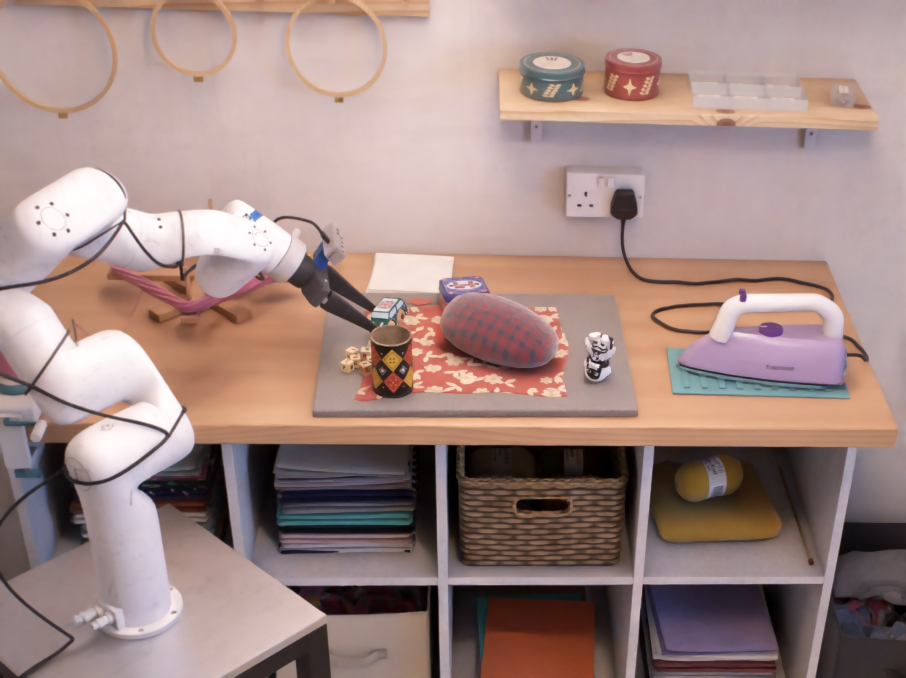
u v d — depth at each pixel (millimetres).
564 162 2674
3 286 1855
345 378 2349
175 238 2082
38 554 2551
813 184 2738
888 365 2991
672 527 2750
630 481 2738
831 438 2348
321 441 2276
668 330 2568
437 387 2341
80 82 2517
